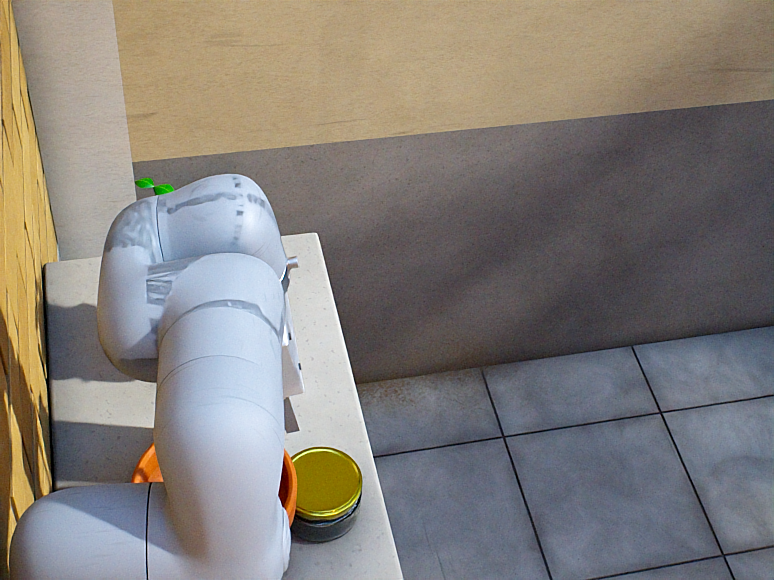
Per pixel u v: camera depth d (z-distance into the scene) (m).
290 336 1.013
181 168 1.844
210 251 0.919
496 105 1.901
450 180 1.994
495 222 2.091
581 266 2.229
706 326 2.456
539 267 2.204
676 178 2.118
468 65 1.830
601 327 2.377
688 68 1.939
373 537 1.341
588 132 1.989
